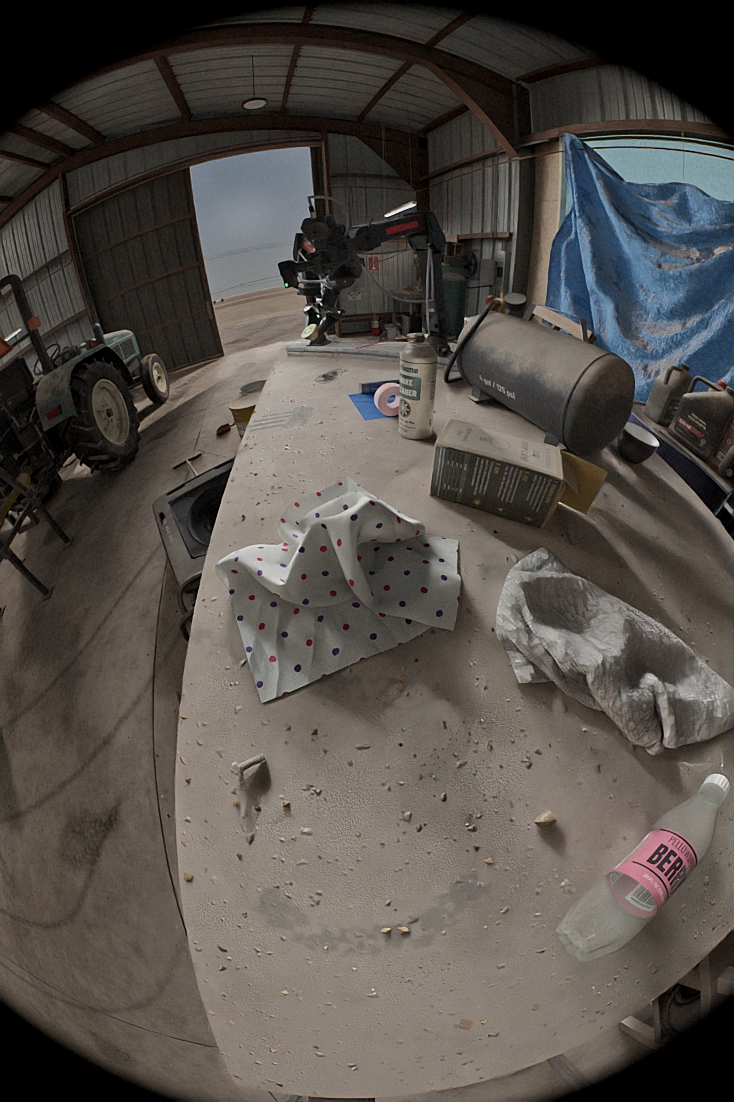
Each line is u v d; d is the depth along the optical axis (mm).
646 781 185
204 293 3780
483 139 1274
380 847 191
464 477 400
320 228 351
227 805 212
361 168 2427
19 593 1476
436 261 574
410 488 463
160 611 1373
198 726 258
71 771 824
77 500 2139
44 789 728
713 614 285
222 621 333
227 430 2509
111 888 528
